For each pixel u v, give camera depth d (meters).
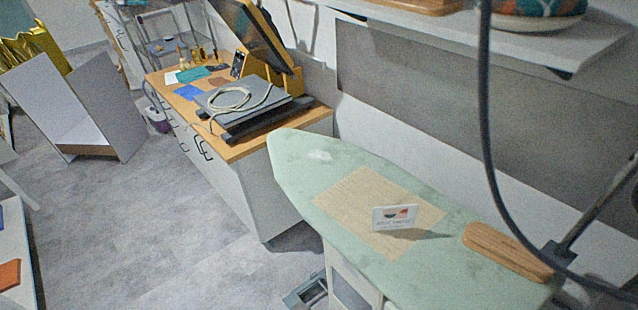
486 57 0.513
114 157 2.955
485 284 0.835
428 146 1.310
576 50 0.625
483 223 0.915
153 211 2.414
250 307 1.813
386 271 0.885
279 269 1.975
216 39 2.511
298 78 1.660
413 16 0.838
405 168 1.494
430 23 0.792
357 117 1.588
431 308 0.802
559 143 0.903
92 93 2.481
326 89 1.676
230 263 2.032
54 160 2.998
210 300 1.862
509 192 1.114
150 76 2.196
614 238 0.918
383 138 1.511
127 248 2.181
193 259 2.076
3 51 3.441
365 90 1.437
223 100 1.598
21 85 2.511
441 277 0.859
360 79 1.426
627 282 0.933
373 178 1.149
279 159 1.269
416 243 0.942
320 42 1.520
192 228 2.264
